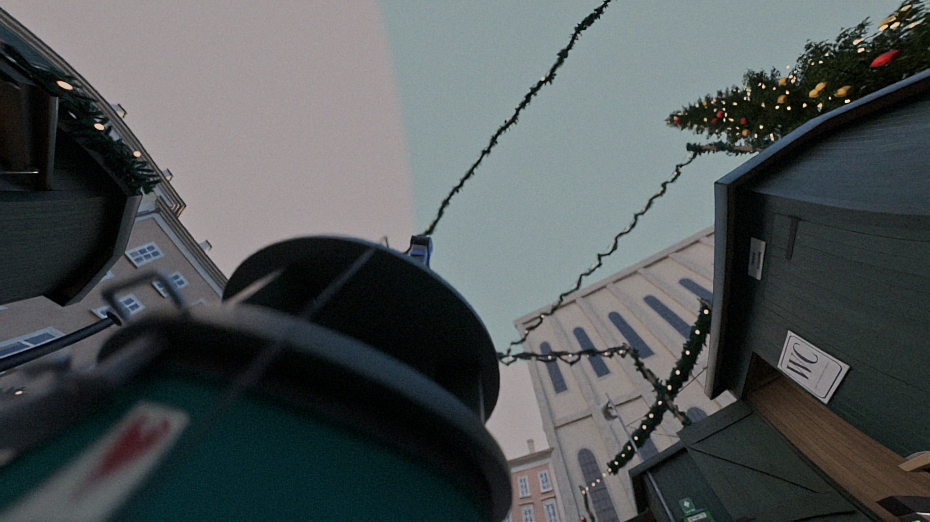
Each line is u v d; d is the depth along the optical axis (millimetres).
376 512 193
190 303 225
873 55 3742
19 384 178
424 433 265
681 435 2557
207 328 205
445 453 273
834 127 1501
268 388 203
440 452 267
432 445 263
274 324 222
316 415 211
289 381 218
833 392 1325
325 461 194
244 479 157
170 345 218
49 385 180
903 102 1343
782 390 2202
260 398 201
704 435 2380
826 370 1333
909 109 1273
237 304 319
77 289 2136
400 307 493
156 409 168
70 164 1401
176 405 175
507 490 347
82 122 1382
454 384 532
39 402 154
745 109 6327
